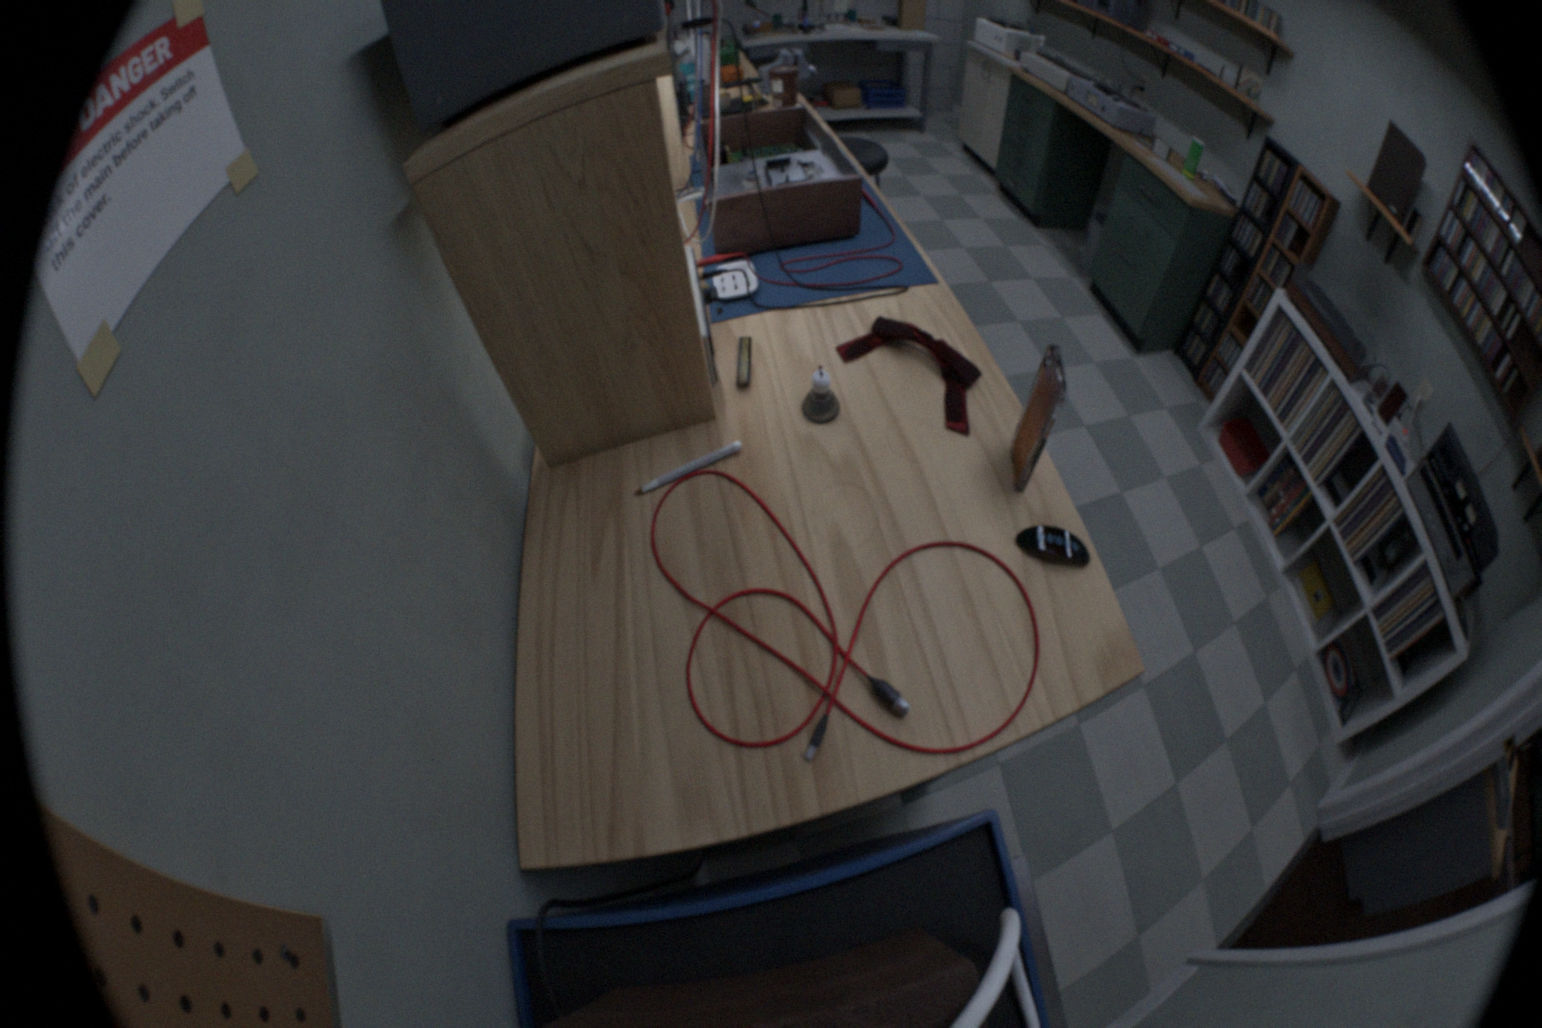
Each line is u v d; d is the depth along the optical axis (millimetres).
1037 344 1996
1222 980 624
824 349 642
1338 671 1077
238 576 134
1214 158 1441
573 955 301
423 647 313
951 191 2766
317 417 213
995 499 517
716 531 512
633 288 428
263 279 148
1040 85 1950
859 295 702
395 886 206
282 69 113
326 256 211
